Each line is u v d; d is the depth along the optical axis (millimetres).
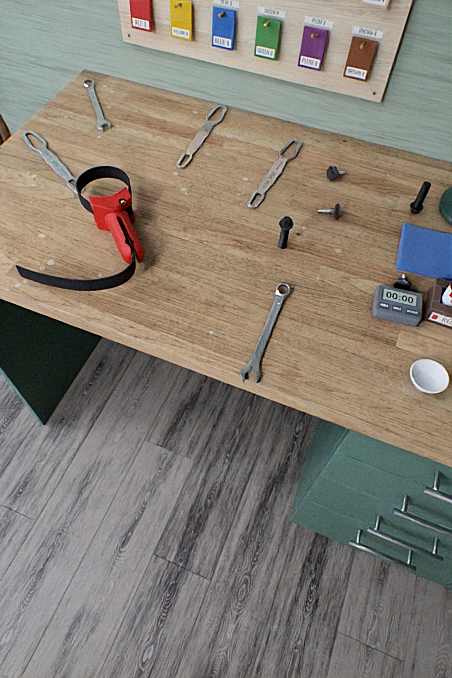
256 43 992
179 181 1007
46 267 869
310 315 823
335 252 906
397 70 961
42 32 1206
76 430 1642
